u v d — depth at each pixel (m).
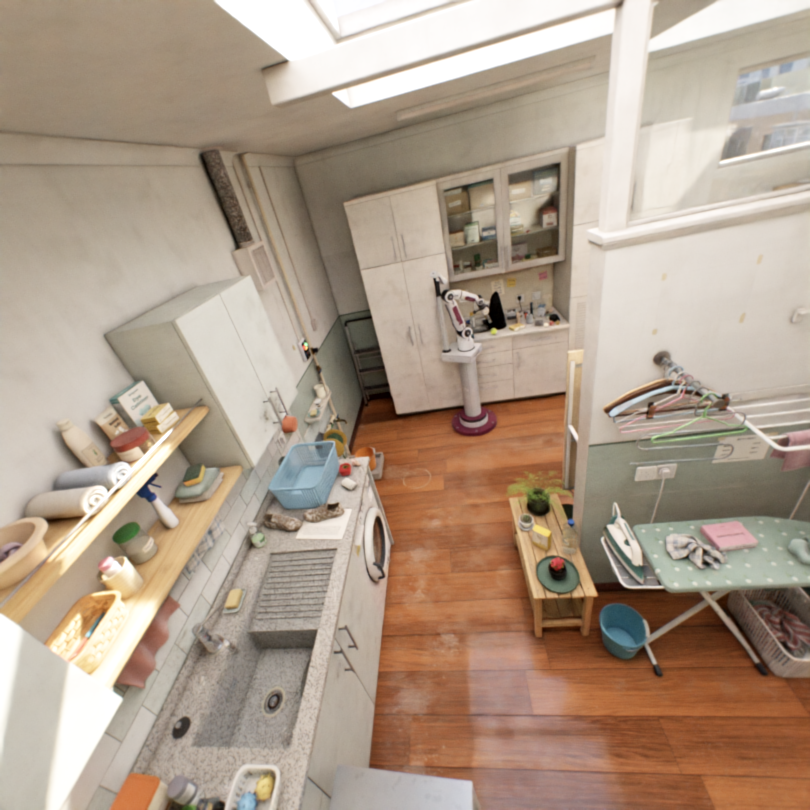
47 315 1.167
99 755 1.129
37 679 0.766
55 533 0.991
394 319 3.691
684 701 1.786
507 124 3.236
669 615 2.101
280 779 1.164
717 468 1.717
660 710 1.777
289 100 1.111
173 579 1.207
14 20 0.602
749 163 3.265
